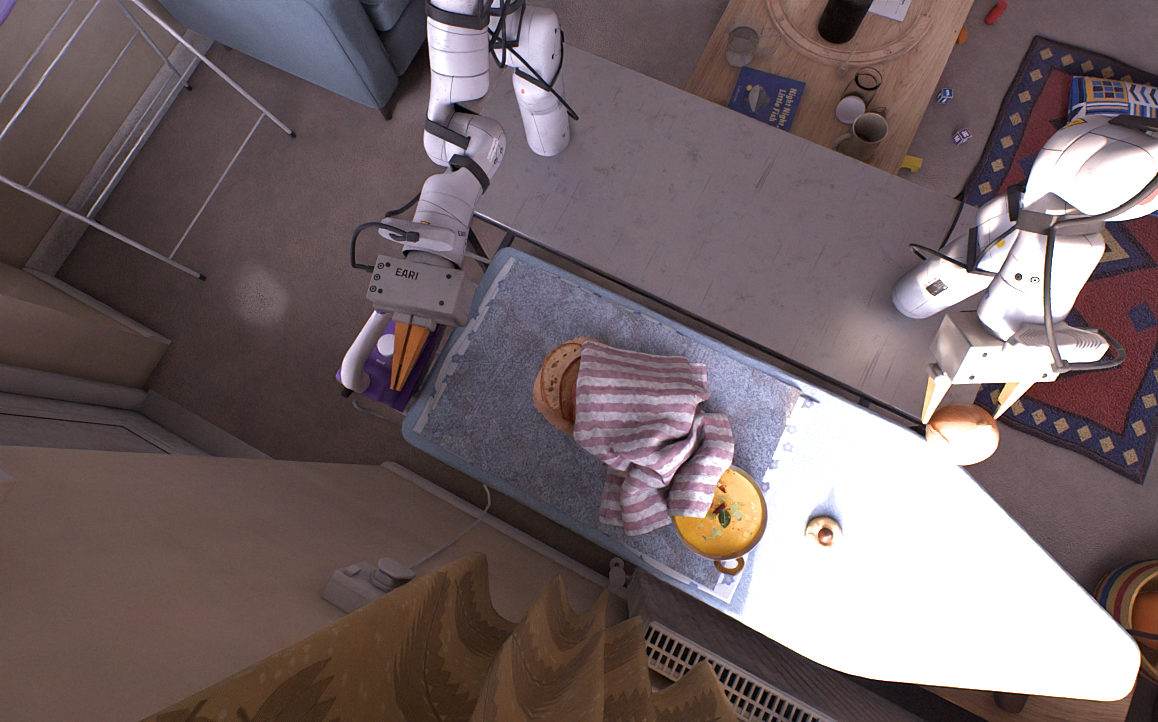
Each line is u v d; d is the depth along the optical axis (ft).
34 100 5.835
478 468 3.035
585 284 3.197
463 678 1.944
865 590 2.781
